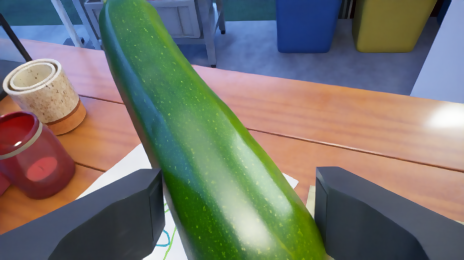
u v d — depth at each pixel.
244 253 0.100
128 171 0.416
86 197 0.100
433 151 0.389
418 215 0.083
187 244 0.115
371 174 0.376
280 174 0.125
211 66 1.830
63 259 0.078
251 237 0.101
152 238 0.113
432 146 0.394
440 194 0.350
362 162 0.389
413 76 1.613
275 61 1.821
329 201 0.104
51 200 0.398
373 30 1.670
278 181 0.117
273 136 0.432
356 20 1.795
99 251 0.091
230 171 0.113
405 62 1.695
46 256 0.070
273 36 2.003
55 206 0.392
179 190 0.119
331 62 1.761
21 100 0.419
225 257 0.102
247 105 0.480
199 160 0.117
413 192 0.355
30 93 0.412
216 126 0.125
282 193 0.113
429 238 0.072
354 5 1.983
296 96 0.482
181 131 0.124
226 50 1.950
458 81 1.029
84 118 0.498
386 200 0.092
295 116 0.454
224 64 1.853
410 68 1.658
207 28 1.640
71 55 0.632
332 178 0.110
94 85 0.555
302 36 1.757
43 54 0.646
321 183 0.114
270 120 0.454
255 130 0.446
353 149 0.405
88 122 0.491
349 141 0.413
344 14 2.035
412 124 0.422
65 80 0.447
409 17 1.587
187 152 0.120
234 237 0.102
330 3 1.587
